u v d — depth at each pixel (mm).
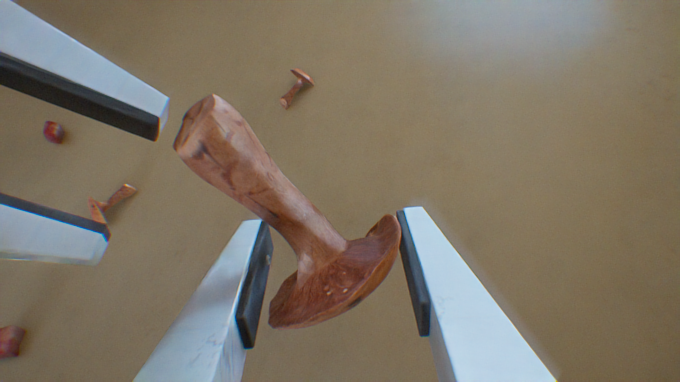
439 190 441
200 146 75
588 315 355
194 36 654
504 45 528
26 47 73
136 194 513
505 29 542
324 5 635
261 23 641
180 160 528
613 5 529
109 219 501
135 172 531
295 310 84
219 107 78
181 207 490
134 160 542
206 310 75
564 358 342
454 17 570
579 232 392
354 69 554
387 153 477
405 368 360
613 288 362
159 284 444
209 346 67
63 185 543
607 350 340
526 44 522
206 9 686
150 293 441
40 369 420
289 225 87
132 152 550
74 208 519
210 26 660
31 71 74
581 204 405
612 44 498
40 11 779
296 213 87
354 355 373
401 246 97
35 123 617
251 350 391
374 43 573
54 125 574
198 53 631
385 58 554
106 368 408
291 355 383
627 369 331
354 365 369
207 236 464
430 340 78
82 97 76
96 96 77
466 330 66
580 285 368
